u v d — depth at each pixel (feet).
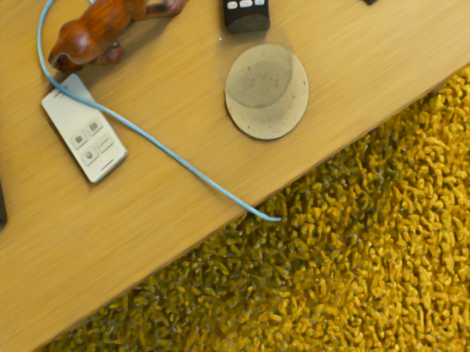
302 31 1.976
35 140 1.946
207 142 1.938
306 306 3.081
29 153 1.941
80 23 1.768
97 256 1.900
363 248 3.074
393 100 1.945
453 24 1.972
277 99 1.934
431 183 3.139
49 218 1.916
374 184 3.174
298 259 3.122
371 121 1.938
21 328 1.878
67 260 1.900
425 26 1.972
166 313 3.091
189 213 1.912
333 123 1.939
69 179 1.930
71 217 1.916
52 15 1.993
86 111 1.914
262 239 3.082
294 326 3.074
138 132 1.934
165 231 1.907
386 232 3.145
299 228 3.153
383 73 1.956
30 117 1.955
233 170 1.926
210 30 1.980
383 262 3.096
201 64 1.967
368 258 3.131
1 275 1.898
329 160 3.127
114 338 3.051
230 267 3.102
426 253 3.130
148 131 1.944
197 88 1.958
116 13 1.780
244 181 1.922
